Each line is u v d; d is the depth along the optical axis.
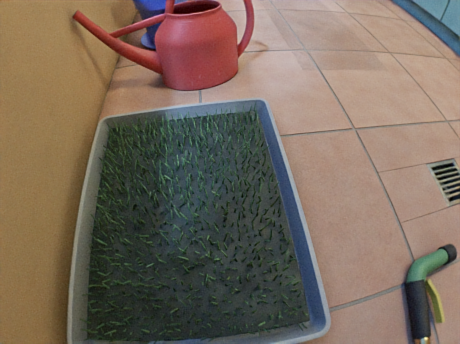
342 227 0.386
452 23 0.732
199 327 0.284
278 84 0.601
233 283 0.319
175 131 0.461
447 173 0.440
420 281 0.292
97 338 0.264
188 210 0.385
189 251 0.346
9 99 0.251
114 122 0.500
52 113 0.357
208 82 0.578
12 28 0.244
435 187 0.420
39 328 0.233
